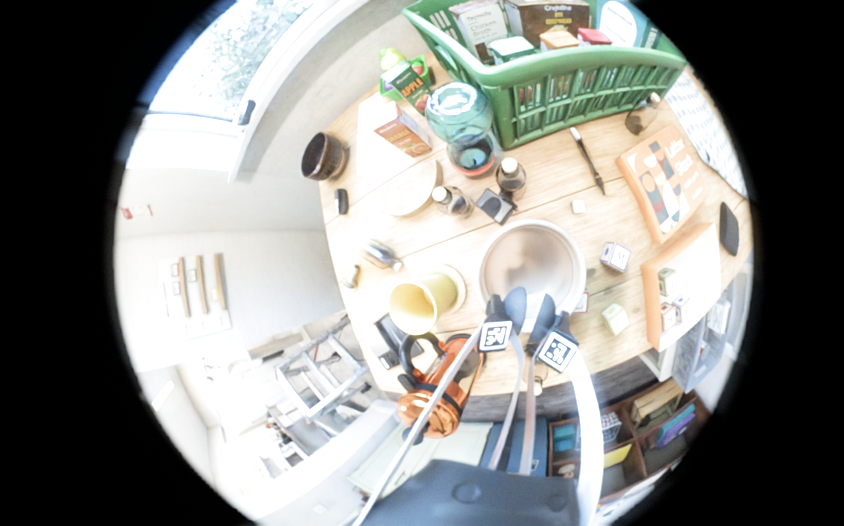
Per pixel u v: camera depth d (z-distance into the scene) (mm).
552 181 238
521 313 113
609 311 199
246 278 720
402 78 209
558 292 218
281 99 280
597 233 215
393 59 232
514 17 127
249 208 623
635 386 581
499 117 171
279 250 962
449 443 901
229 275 626
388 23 197
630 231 187
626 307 194
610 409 570
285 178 598
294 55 168
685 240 115
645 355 431
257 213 697
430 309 303
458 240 308
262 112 256
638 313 182
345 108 428
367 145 376
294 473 447
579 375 67
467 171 248
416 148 294
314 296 1110
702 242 93
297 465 537
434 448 873
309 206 904
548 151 234
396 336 375
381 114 214
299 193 748
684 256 126
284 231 1023
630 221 186
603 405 687
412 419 158
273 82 201
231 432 1111
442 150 306
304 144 490
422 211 331
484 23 139
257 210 676
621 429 423
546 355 93
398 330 372
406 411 163
